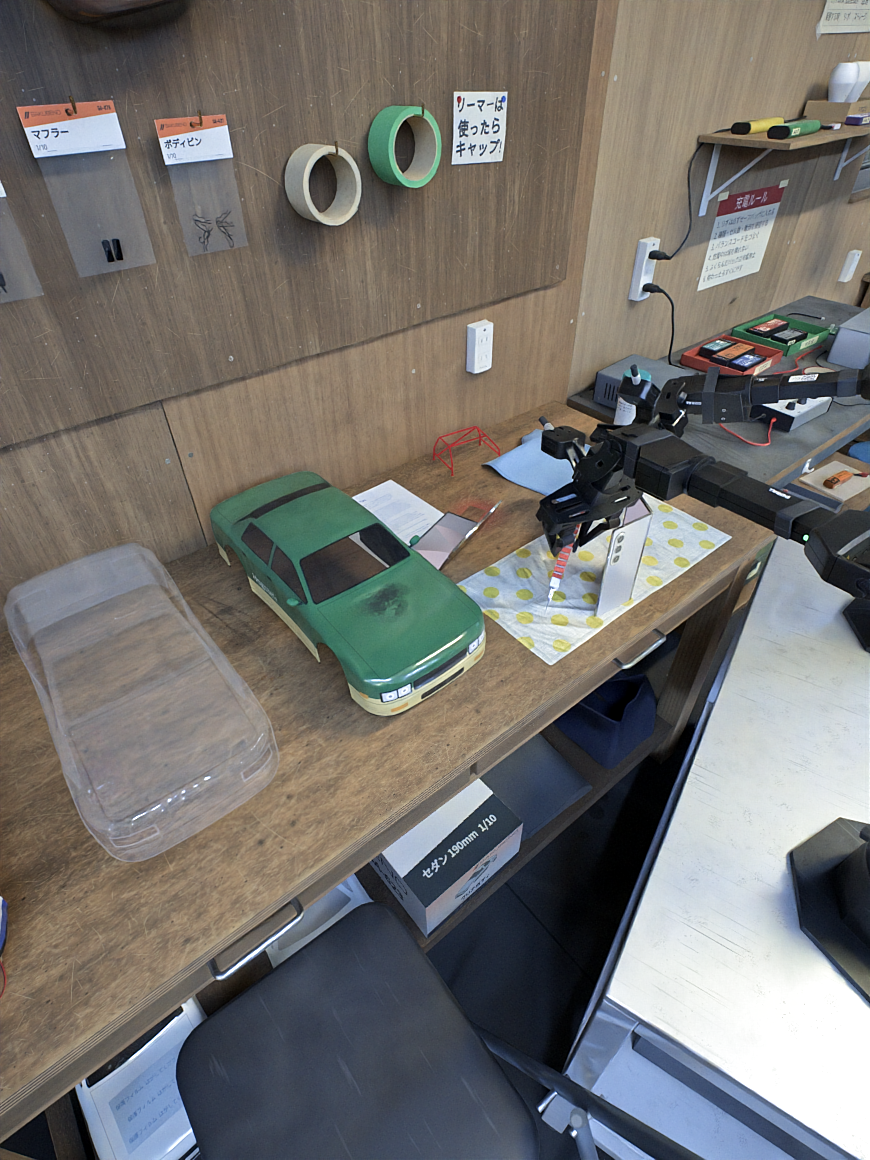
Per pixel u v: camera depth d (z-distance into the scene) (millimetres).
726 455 1282
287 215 868
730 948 657
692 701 1460
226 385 952
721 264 1626
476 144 992
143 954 595
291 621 832
